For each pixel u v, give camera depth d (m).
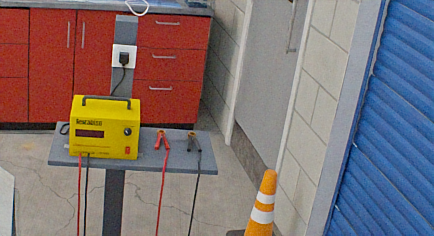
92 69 3.719
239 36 3.860
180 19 3.726
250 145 3.649
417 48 2.253
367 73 2.542
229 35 4.065
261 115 3.481
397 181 2.359
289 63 3.102
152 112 3.960
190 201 3.357
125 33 2.092
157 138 2.236
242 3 3.811
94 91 3.787
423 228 2.165
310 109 2.860
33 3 3.424
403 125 2.327
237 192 3.512
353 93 2.599
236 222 3.226
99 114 2.034
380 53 2.508
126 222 3.089
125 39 2.101
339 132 2.672
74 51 3.715
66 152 2.081
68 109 3.794
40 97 3.707
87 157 2.041
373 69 2.563
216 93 4.337
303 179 2.922
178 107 3.995
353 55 2.513
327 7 2.689
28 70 3.631
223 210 3.317
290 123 3.074
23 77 3.628
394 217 2.357
